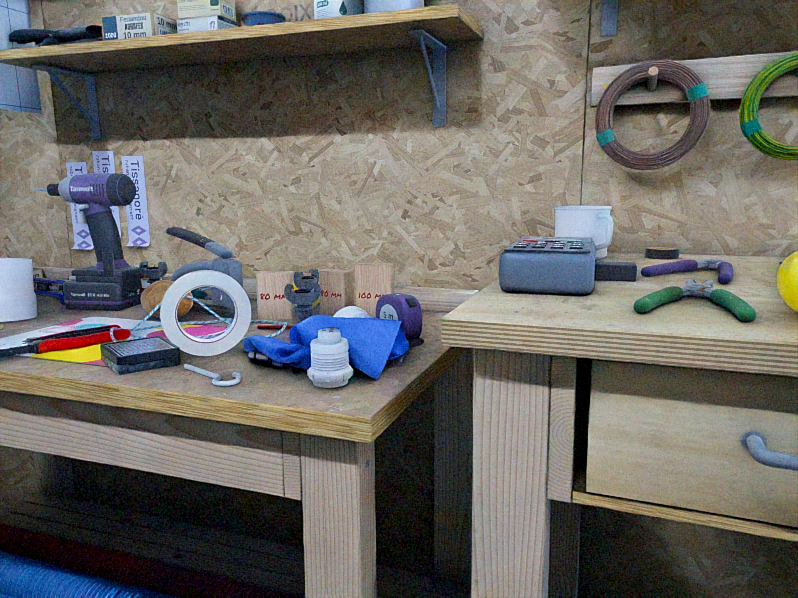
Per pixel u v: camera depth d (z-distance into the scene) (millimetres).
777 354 471
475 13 1081
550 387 560
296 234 1279
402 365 792
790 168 958
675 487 536
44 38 1243
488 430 587
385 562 1339
